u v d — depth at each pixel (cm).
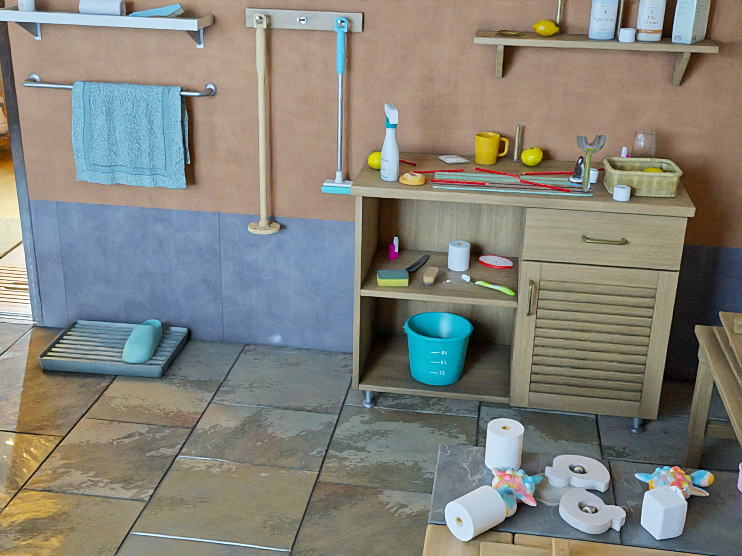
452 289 295.8
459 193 274.5
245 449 286.0
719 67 293.6
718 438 298.4
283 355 344.4
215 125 324.1
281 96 317.0
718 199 308.3
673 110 300.2
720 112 298.4
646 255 274.4
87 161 324.2
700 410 272.0
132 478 271.0
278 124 320.7
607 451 289.8
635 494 178.8
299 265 338.5
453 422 303.4
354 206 327.4
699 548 164.6
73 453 282.3
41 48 323.3
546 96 304.3
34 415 302.0
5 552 240.2
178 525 251.4
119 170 324.3
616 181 273.8
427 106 311.1
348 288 339.0
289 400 314.0
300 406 310.6
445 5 298.7
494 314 332.6
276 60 312.9
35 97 330.1
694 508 175.3
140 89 312.9
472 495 165.4
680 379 333.0
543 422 304.9
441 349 300.0
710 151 303.1
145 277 349.4
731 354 254.7
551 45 282.6
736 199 307.5
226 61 315.5
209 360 339.6
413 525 253.5
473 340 337.5
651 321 281.2
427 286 297.6
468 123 311.1
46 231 348.4
